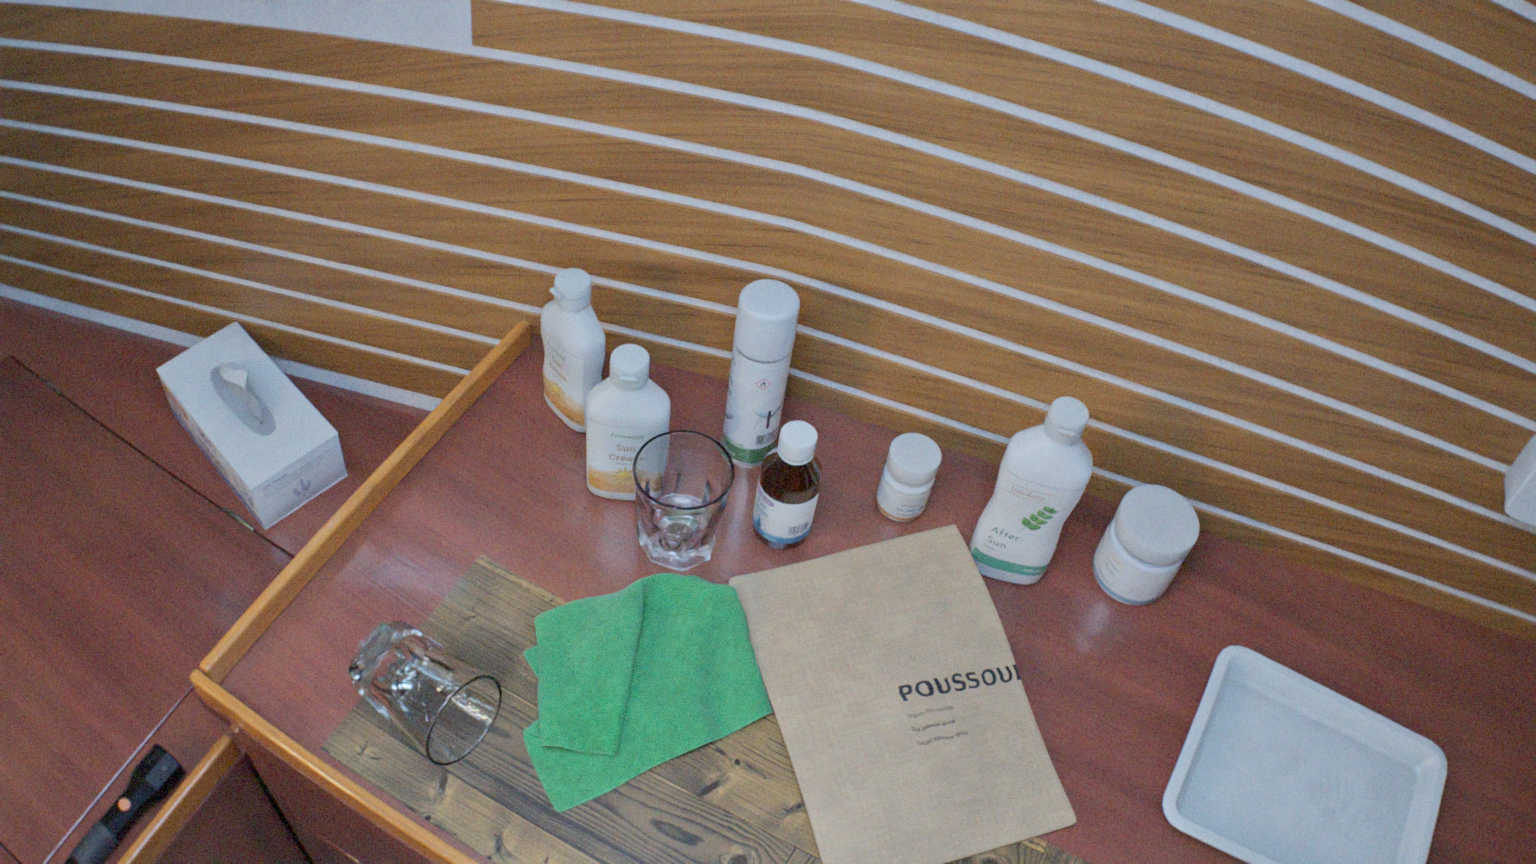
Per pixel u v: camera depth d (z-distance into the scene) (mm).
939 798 905
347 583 992
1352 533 1062
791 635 995
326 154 1089
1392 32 728
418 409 1336
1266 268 902
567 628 969
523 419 1134
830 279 1066
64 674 1053
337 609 974
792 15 887
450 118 1029
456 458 1095
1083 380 1050
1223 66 797
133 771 965
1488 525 992
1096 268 964
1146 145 866
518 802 880
